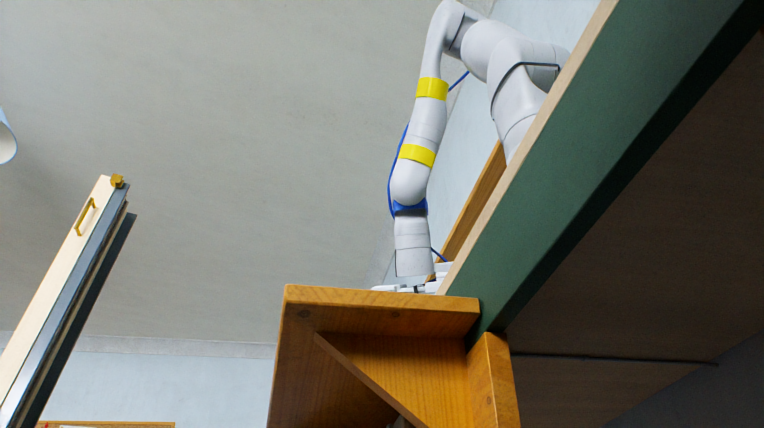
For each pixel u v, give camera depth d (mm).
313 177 2674
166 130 2365
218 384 3963
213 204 2783
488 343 505
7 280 3197
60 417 3600
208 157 2513
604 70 353
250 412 3932
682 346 811
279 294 3551
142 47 2032
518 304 474
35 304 1492
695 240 577
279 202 2807
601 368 860
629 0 332
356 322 511
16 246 2943
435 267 1147
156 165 2530
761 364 803
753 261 622
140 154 2467
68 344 1617
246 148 2485
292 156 2547
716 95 414
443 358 543
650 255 595
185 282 3354
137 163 2511
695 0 279
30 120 2268
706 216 543
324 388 641
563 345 776
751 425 812
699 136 449
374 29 2042
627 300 678
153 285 3355
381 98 2308
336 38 2061
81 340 3808
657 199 515
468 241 569
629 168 339
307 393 650
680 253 597
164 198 2719
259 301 3605
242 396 3969
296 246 3132
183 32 1995
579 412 1038
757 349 811
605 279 631
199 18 1955
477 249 543
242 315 3742
